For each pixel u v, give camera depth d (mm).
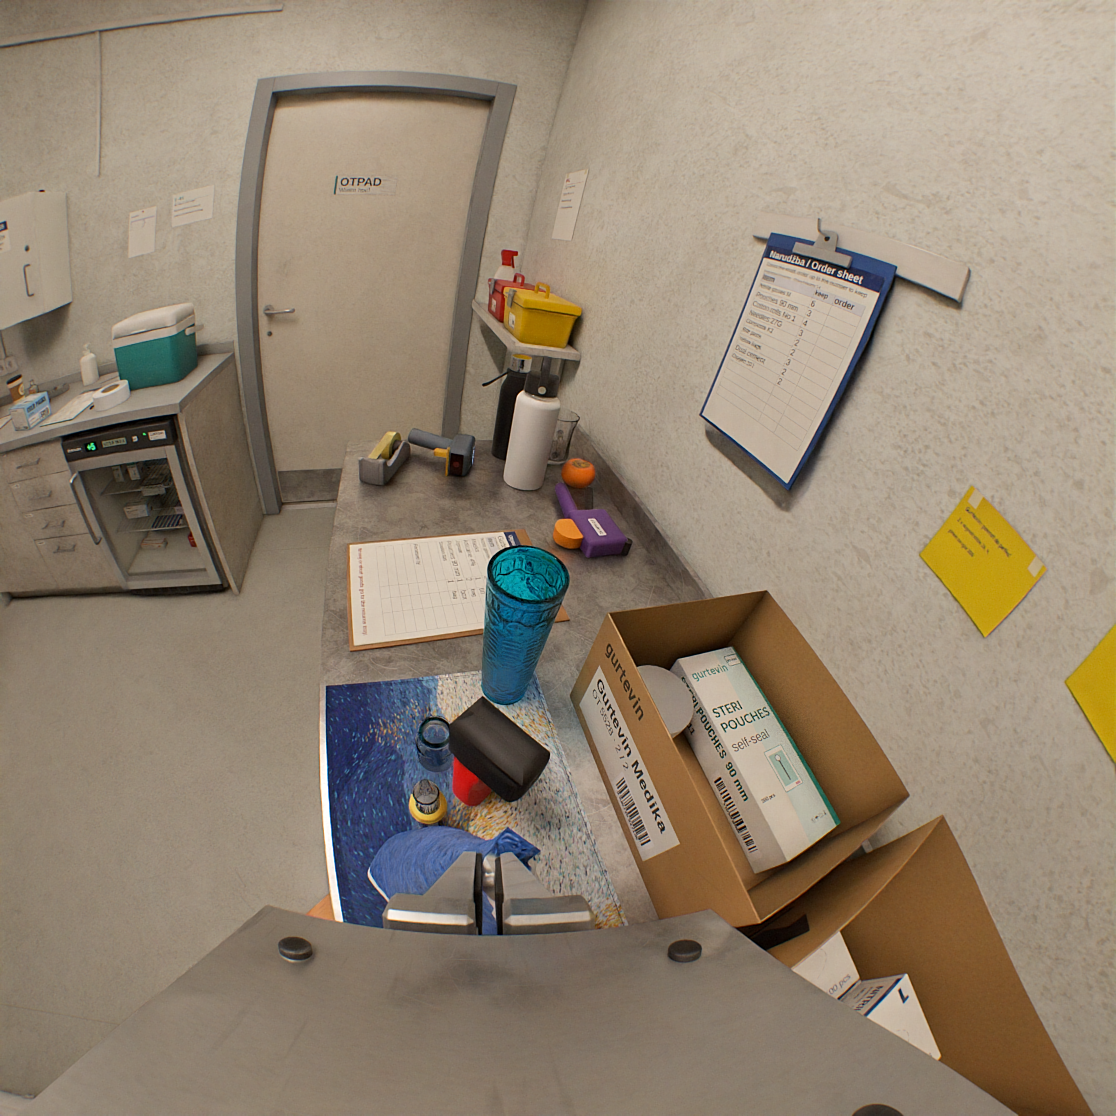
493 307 1309
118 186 593
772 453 518
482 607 619
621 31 590
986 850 218
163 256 935
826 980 223
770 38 271
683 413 731
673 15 407
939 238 241
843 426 434
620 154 776
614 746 425
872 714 406
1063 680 183
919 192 234
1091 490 156
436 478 864
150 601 1351
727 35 335
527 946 57
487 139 1122
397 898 71
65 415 783
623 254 847
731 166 488
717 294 601
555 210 1187
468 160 1229
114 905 491
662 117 597
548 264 1282
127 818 726
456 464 859
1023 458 226
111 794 747
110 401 853
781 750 446
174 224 868
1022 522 235
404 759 424
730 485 638
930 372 310
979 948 138
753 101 382
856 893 218
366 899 299
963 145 149
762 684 526
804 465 499
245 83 578
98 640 1111
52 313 741
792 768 428
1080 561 173
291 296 1385
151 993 356
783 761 434
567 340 1090
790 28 228
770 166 418
